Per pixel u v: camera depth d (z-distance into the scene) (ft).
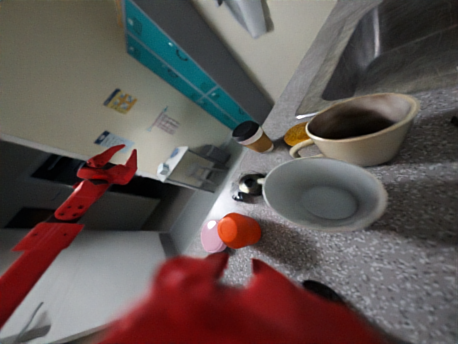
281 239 0.621
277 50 3.583
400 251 0.392
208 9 3.235
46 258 0.367
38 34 3.204
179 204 7.207
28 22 3.097
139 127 4.770
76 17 3.492
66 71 3.560
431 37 1.132
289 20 2.914
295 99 1.143
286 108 1.159
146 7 2.733
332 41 1.252
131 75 4.372
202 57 3.603
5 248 3.020
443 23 1.068
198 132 6.176
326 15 2.649
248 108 4.972
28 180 5.905
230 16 3.217
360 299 0.393
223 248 0.786
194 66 3.678
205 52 3.626
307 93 1.061
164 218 7.504
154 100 4.891
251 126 0.782
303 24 2.897
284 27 3.060
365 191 0.370
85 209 0.478
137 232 5.365
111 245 4.198
